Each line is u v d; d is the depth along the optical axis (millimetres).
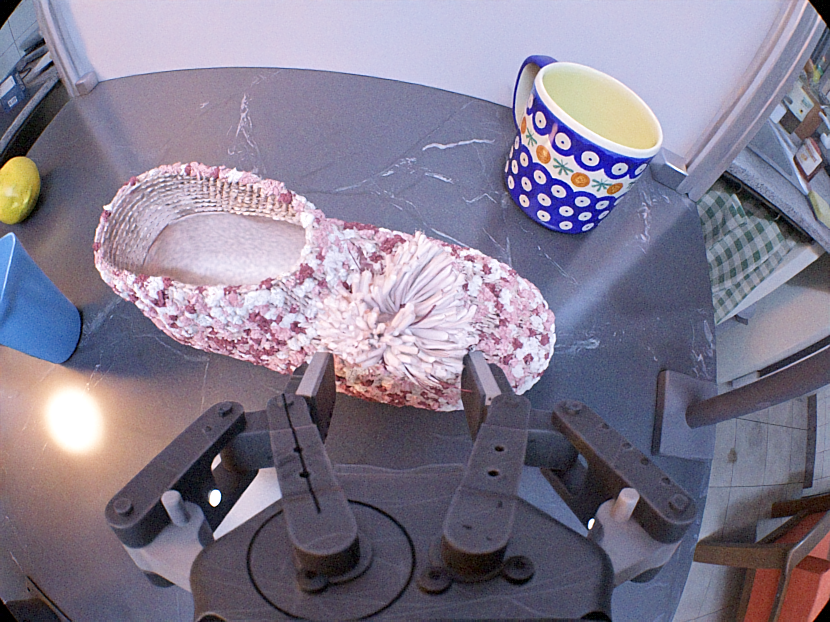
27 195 217
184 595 157
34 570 124
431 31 268
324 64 322
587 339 242
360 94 316
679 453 204
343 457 204
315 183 272
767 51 137
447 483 81
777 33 114
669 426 211
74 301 220
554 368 233
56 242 238
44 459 170
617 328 247
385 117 305
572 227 255
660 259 275
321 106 307
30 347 157
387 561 60
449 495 78
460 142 299
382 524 69
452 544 55
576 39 236
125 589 148
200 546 63
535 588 52
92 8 208
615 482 79
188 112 301
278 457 79
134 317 222
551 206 243
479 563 54
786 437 1141
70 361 203
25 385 187
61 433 182
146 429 196
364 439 209
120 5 221
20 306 135
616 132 241
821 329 660
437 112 312
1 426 167
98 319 218
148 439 193
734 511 1014
